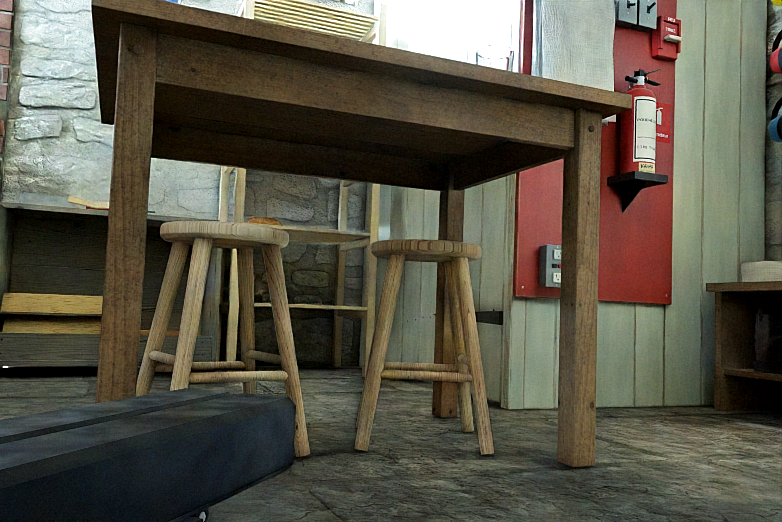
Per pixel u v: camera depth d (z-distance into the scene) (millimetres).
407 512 989
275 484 1120
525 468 1315
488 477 1224
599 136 1380
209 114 1525
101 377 1002
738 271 2478
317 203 3336
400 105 1228
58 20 2924
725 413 2232
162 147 1623
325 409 1956
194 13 1038
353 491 1092
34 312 2496
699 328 2392
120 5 998
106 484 265
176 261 1395
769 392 2358
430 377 1434
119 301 1016
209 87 1097
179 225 1282
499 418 1916
